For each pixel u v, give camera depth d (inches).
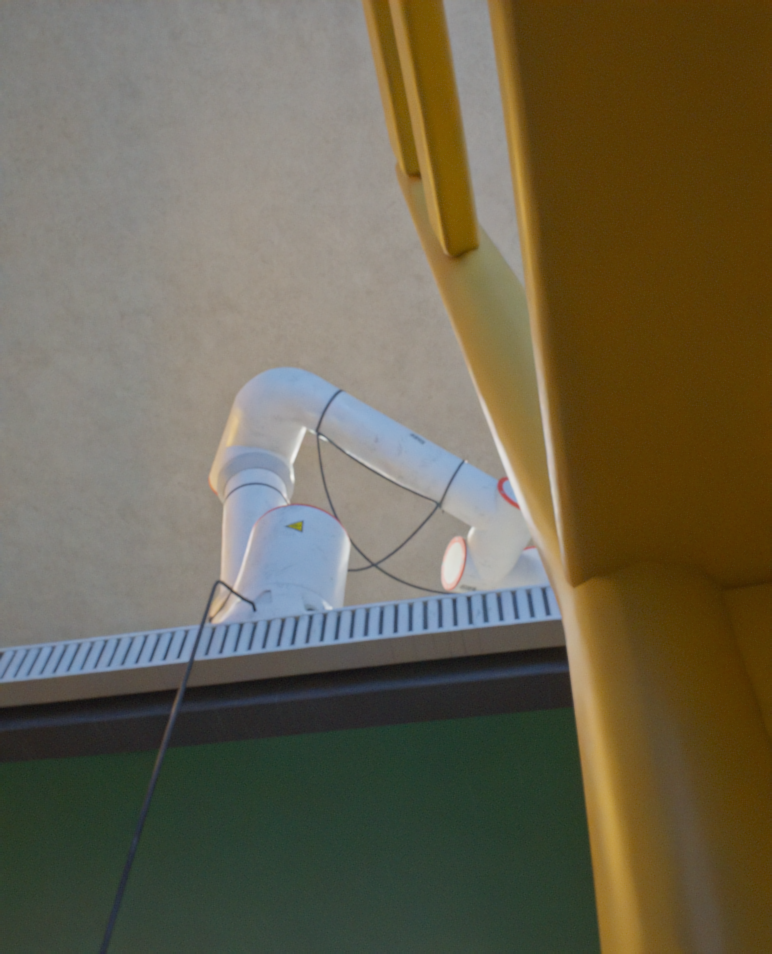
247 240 96.08
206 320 101.23
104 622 126.61
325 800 34.07
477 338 11.20
